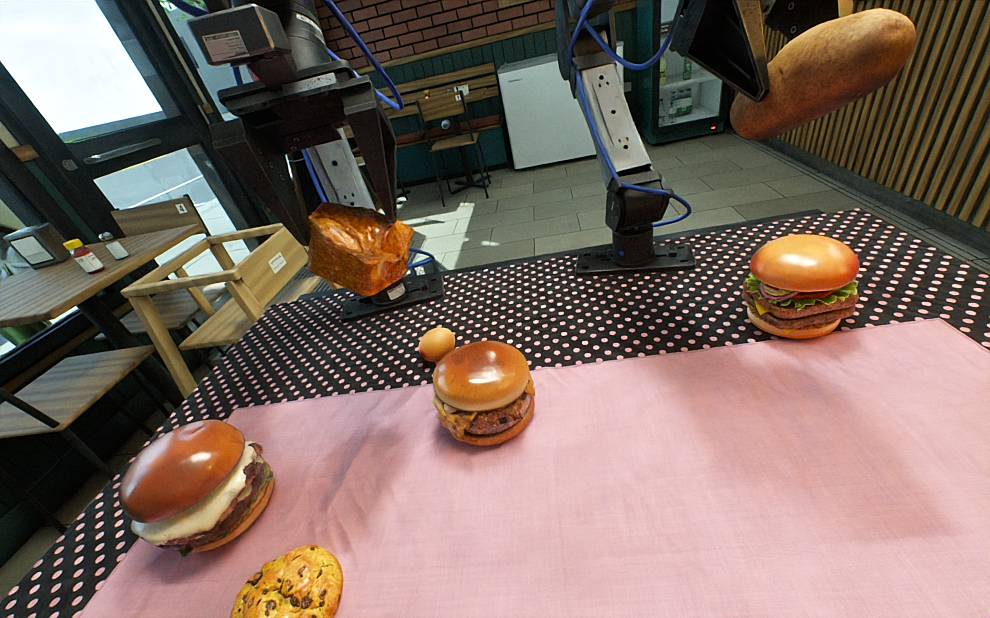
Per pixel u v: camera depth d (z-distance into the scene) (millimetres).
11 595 407
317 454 479
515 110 3578
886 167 2004
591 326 575
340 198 613
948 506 309
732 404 422
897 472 336
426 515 388
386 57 3928
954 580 274
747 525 326
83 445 1175
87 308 1378
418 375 562
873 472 340
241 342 738
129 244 1464
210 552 402
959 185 1657
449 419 420
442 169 4136
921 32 1736
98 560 421
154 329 1168
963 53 1576
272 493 446
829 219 683
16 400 1051
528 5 3642
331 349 660
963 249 1692
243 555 392
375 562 361
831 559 297
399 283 713
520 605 312
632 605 298
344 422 514
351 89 310
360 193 621
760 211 2312
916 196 1859
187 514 366
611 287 646
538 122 3626
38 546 1383
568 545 339
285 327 752
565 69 656
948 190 1706
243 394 607
